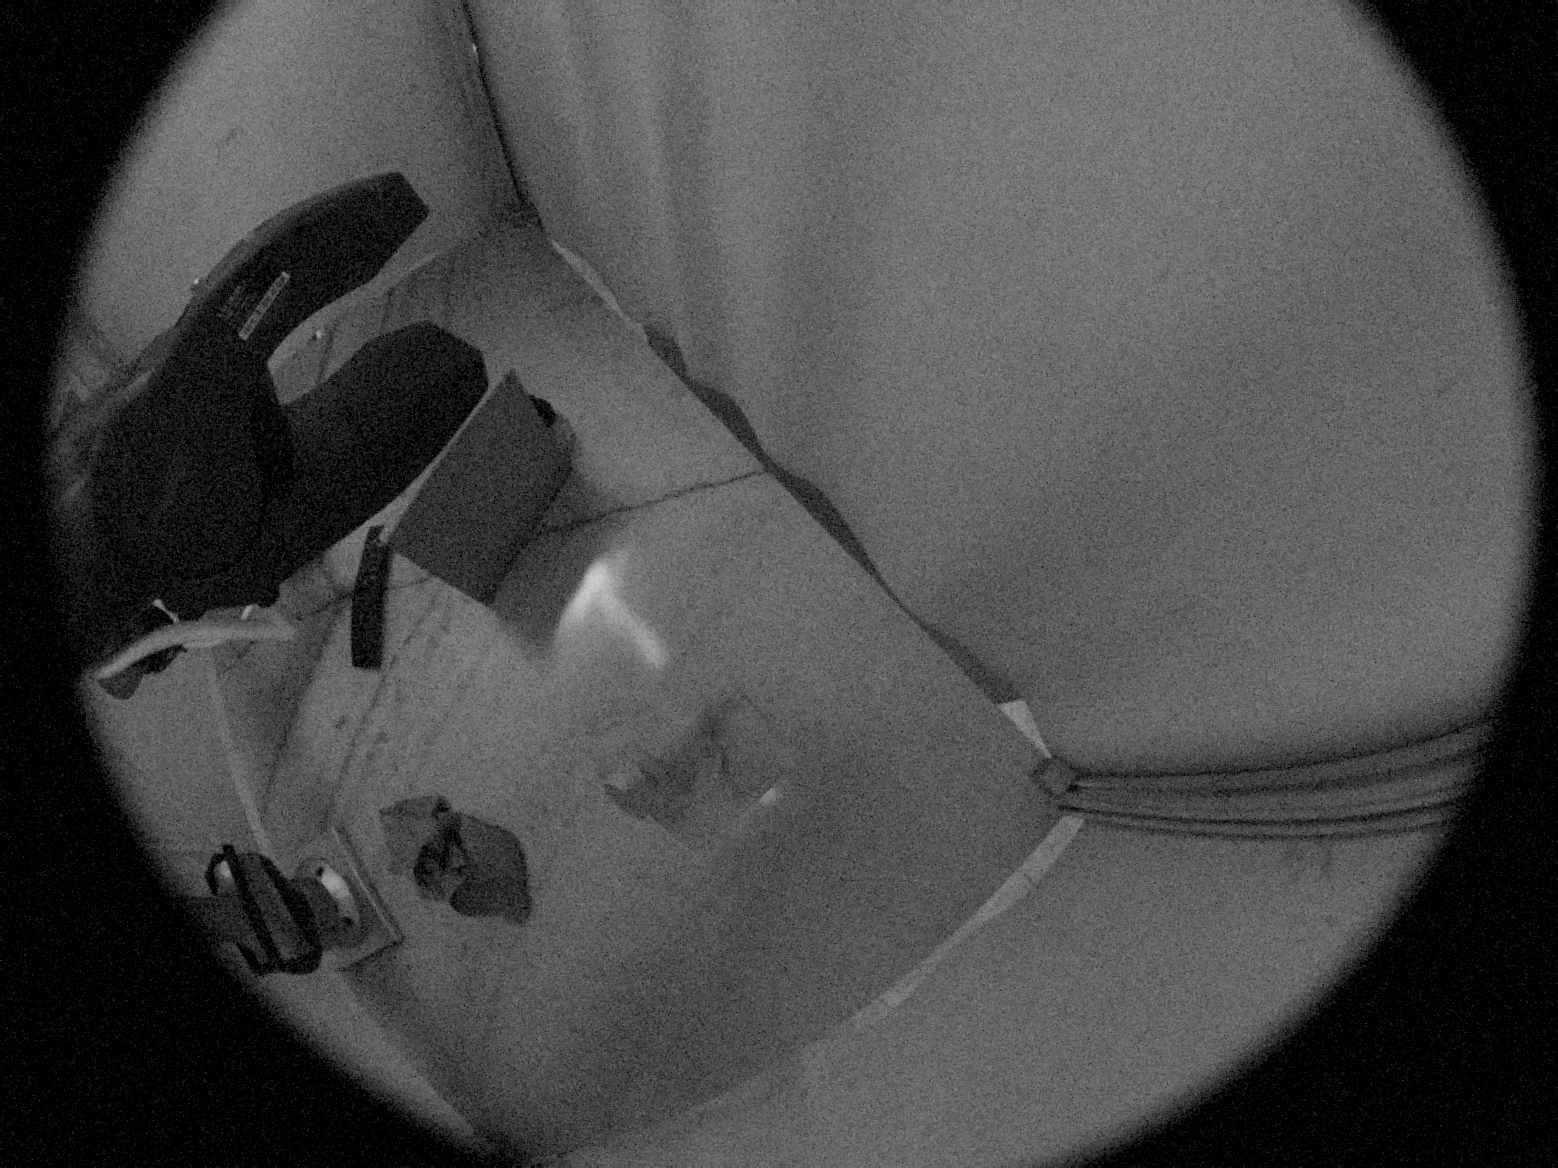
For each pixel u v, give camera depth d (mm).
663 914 333
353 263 91
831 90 203
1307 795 138
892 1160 109
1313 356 108
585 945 309
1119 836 312
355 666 397
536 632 449
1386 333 82
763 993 299
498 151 641
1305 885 117
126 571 53
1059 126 136
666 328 614
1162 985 144
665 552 496
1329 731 141
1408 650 100
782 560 499
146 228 256
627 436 557
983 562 331
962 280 223
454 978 264
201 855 367
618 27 286
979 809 389
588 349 617
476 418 360
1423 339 71
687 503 523
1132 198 129
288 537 95
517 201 737
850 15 165
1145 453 186
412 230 103
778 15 184
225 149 312
